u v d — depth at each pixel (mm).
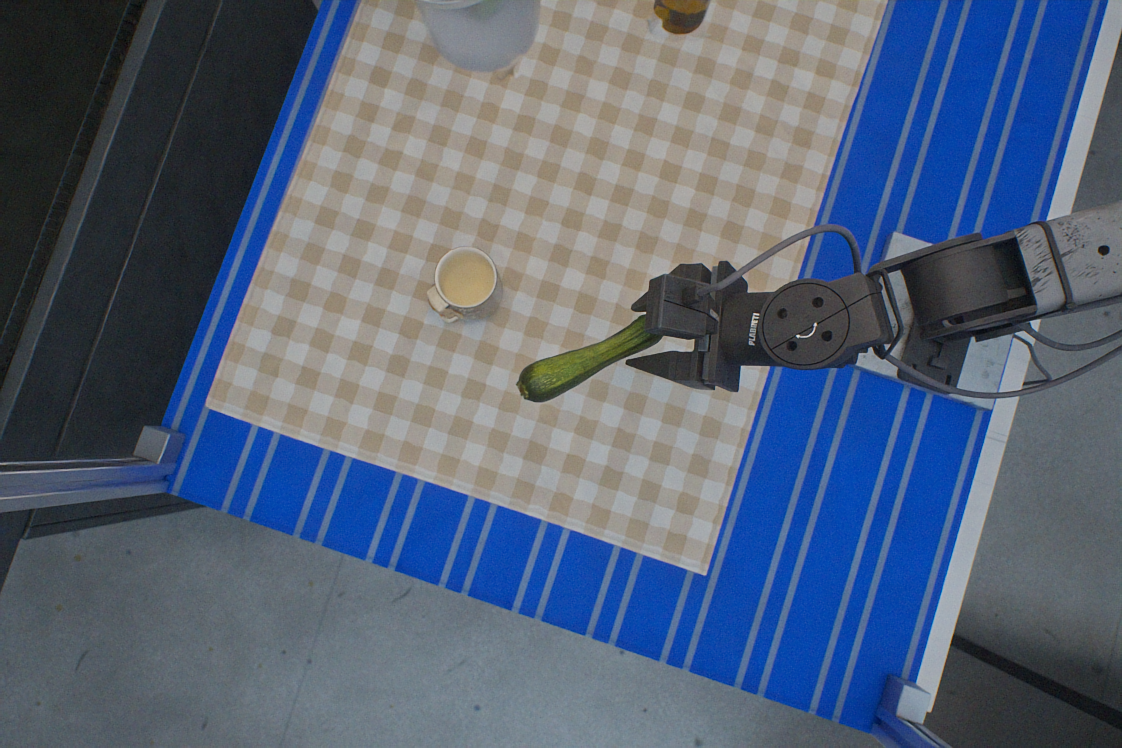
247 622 1570
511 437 802
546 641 1569
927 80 840
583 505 795
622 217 823
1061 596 1582
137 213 832
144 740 1548
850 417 806
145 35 767
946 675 1566
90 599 1573
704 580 790
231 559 1581
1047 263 397
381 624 1571
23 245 764
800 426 805
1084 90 843
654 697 1560
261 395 804
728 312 494
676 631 785
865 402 807
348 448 800
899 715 744
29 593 1573
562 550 792
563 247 820
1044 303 397
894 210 826
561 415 804
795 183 828
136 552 1582
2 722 1550
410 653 1566
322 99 835
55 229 743
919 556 793
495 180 827
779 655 783
